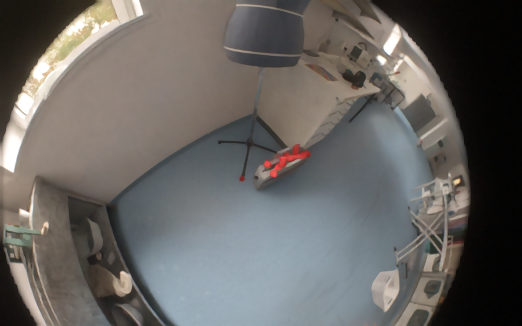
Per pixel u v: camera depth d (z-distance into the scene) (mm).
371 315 620
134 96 454
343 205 1015
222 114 993
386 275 654
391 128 1413
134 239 951
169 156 1070
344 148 1171
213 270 906
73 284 223
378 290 621
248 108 1080
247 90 865
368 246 901
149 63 346
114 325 473
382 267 810
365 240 920
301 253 928
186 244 953
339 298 787
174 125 820
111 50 160
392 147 1254
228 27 209
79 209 685
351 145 1188
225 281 885
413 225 884
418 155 1343
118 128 539
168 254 930
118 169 781
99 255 686
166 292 846
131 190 1058
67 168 395
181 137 969
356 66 452
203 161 1115
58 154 285
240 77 715
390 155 1200
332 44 493
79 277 289
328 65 495
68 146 326
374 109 1506
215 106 874
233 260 926
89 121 356
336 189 1053
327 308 771
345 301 767
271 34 201
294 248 940
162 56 350
